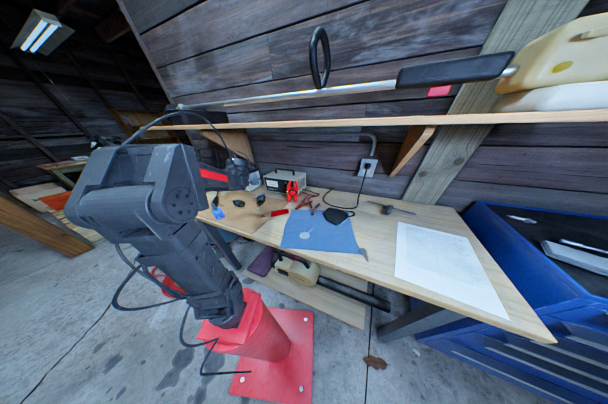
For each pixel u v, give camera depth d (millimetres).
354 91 443
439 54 455
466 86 460
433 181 660
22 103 2205
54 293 1130
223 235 1317
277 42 598
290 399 659
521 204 599
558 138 461
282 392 677
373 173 725
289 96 522
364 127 657
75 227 1495
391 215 643
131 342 858
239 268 1271
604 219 500
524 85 296
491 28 395
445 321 457
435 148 585
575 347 356
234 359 784
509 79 325
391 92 551
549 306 333
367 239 518
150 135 3450
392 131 624
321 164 859
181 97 981
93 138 2613
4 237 1751
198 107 723
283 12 538
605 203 505
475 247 472
